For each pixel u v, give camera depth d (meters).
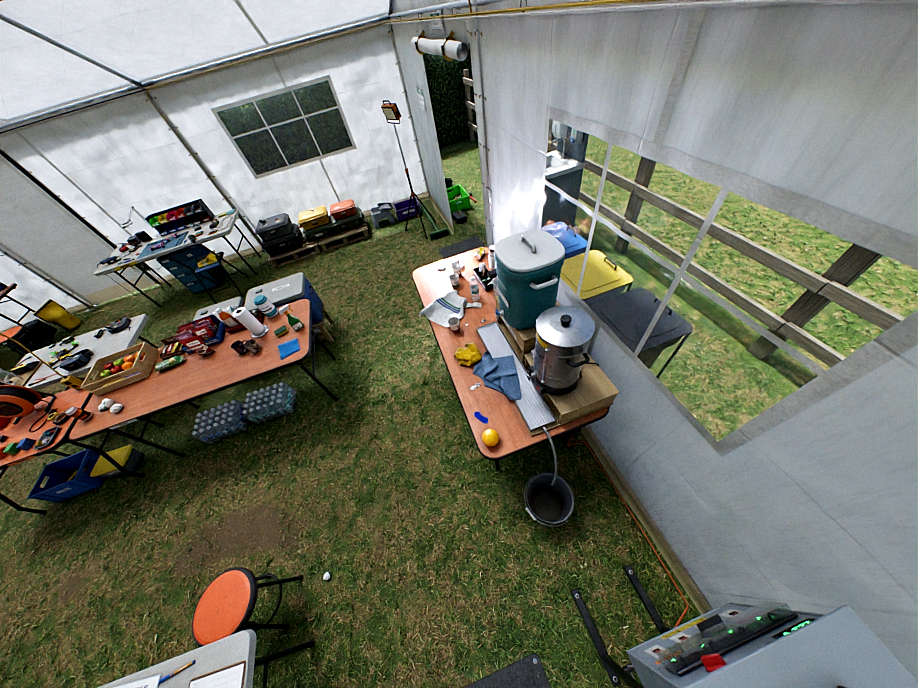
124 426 2.952
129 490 2.483
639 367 1.322
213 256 3.899
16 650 1.872
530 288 1.355
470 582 1.728
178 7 2.425
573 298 1.667
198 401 2.998
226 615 1.441
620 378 1.499
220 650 1.140
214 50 3.103
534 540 1.804
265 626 1.595
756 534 1.023
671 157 0.854
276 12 2.836
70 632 1.890
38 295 4.301
